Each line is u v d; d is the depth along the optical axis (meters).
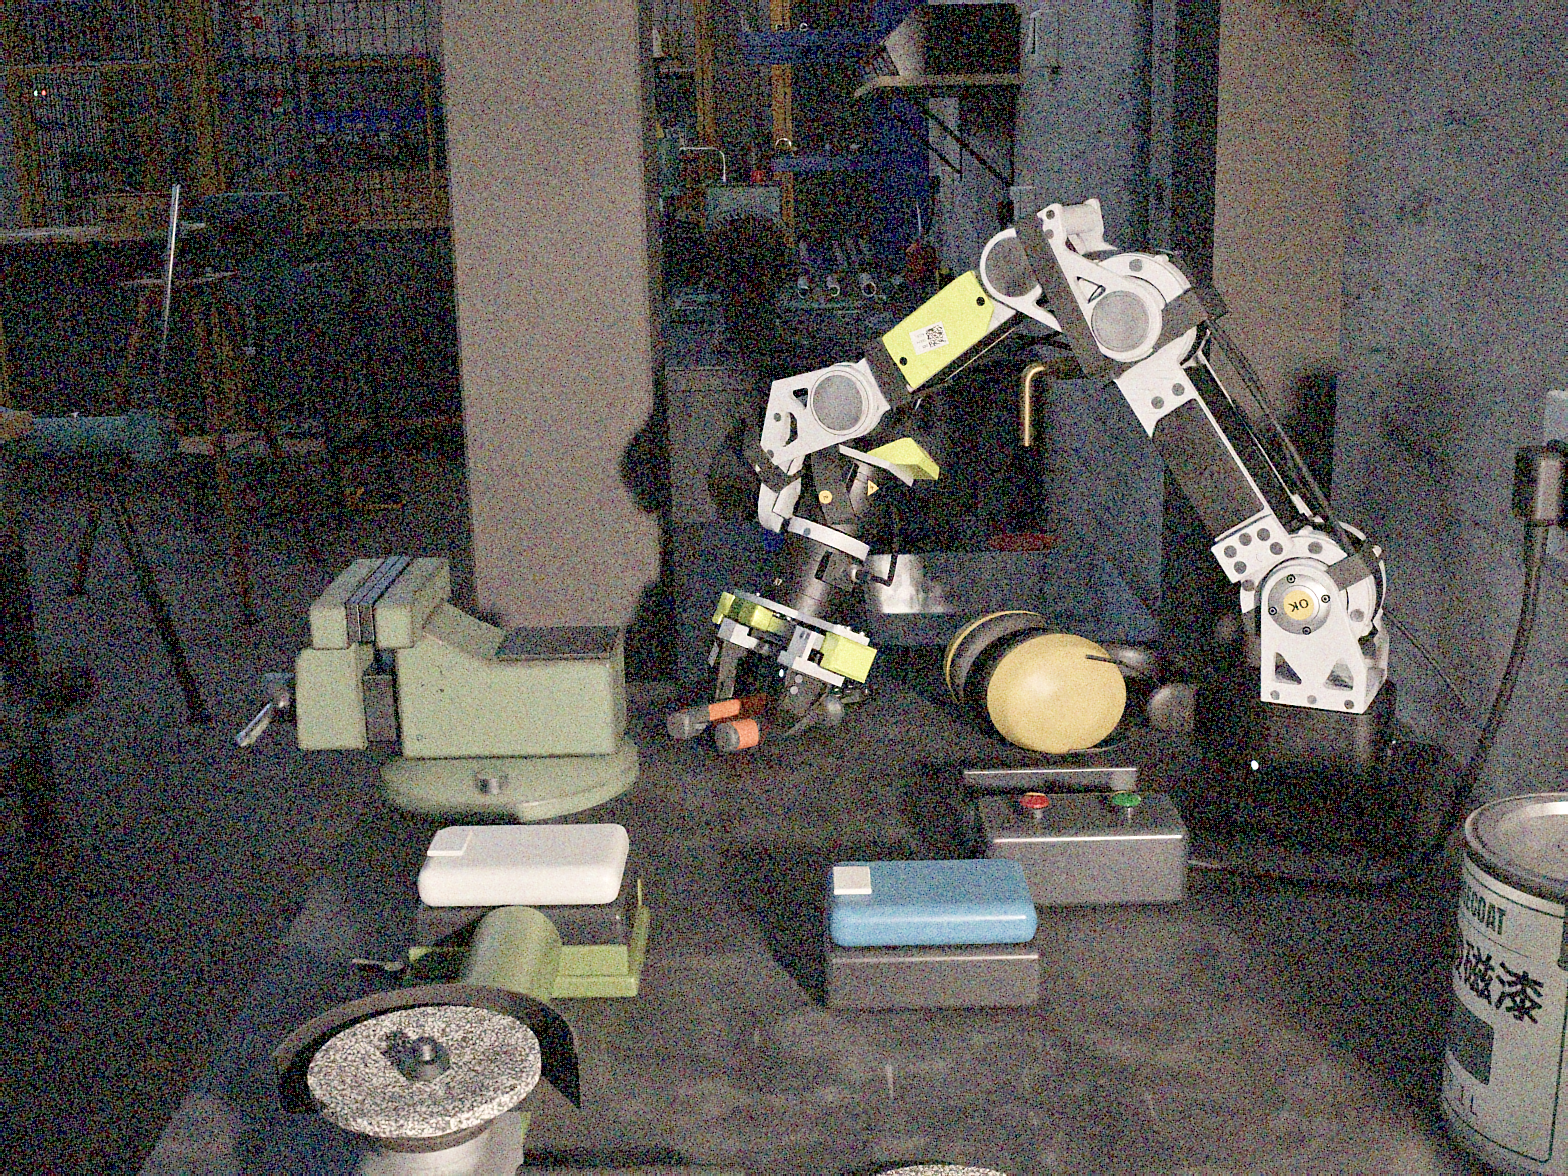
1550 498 0.864
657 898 0.977
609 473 1.497
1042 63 2.772
